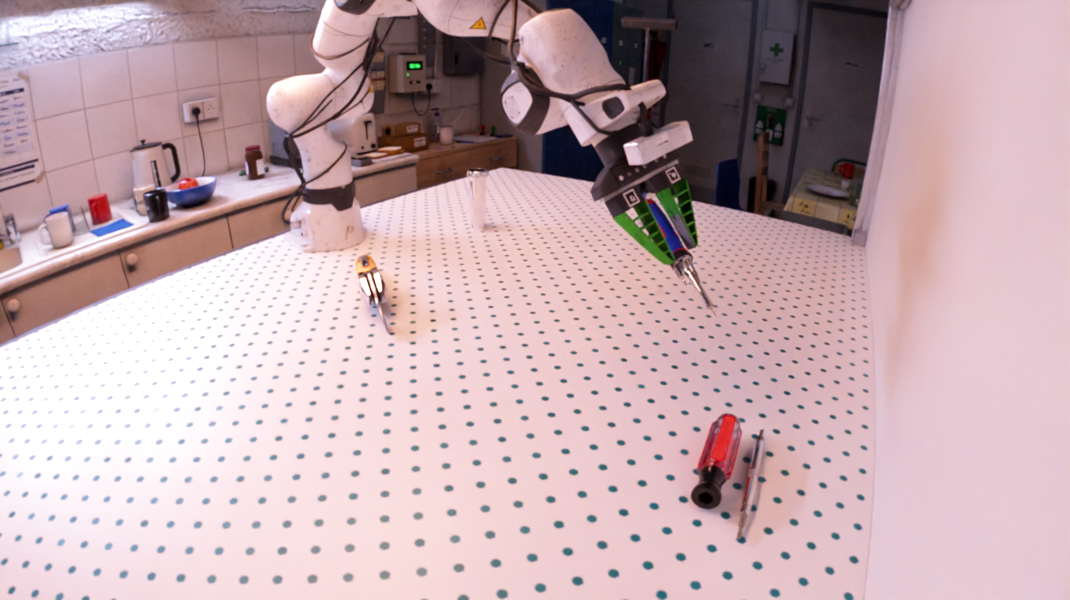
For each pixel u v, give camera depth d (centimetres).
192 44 165.3
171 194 141.1
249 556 38.5
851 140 383.1
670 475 51.2
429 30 262.1
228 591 34.7
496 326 79.7
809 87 387.1
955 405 31.2
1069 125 19.1
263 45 193.4
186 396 58.5
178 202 143.4
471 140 290.1
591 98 56.6
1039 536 14.6
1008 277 26.4
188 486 44.8
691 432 57.6
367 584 37.8
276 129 199.0
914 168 69.7
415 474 50.4
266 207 166.3
